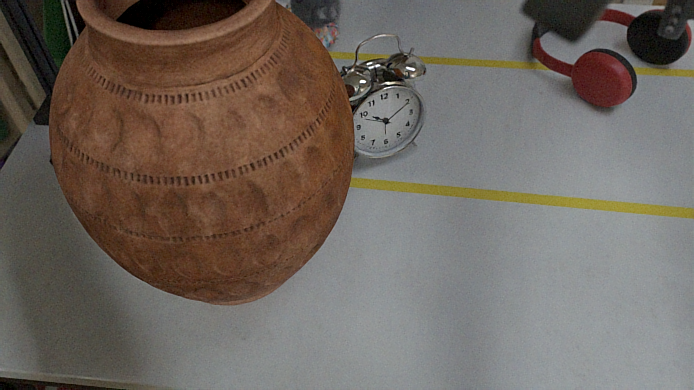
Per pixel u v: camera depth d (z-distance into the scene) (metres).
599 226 0.706
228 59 0.436
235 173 0.451
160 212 0.456
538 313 0.639
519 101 0.835
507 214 0.718
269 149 0.457
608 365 0.604
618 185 0.743
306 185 0.489
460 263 0.678
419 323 0.634
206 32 0.416
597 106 0.827
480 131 0.802
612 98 0.790
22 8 0.712
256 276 0.531
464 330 0.628
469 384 0.594
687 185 0.742
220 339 0.626
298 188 0.486
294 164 0.473
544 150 0.780
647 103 0.829
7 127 1.792
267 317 0.640
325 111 0.494
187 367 0.608
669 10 0.327
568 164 0.765
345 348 0.618
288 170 0.476
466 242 0.695
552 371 0.601
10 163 0.777
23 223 0.719
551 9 0.217
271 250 0.513
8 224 0.718
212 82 0.439
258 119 0.450
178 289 0.538
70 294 0.660
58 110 0.475
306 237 0.532
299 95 0.477
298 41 0.491
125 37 0.412
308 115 0.478
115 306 0.650
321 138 0.490
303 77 0.479
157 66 0.425
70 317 0.643
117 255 0.517
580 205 0.725
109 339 0.627
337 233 0.704
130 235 0.476
